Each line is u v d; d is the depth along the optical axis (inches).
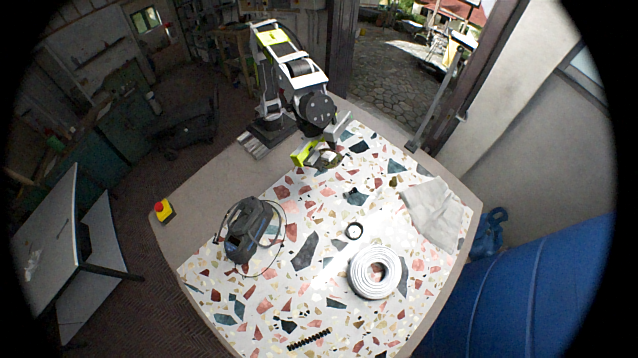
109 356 25.02
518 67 16.09
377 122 35.10
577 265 5.93
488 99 25.43
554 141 19.70
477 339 13.86
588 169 13.86
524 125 25.53
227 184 27.76
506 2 7.61
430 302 18.52
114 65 77.96
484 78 25.33
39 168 28.28
